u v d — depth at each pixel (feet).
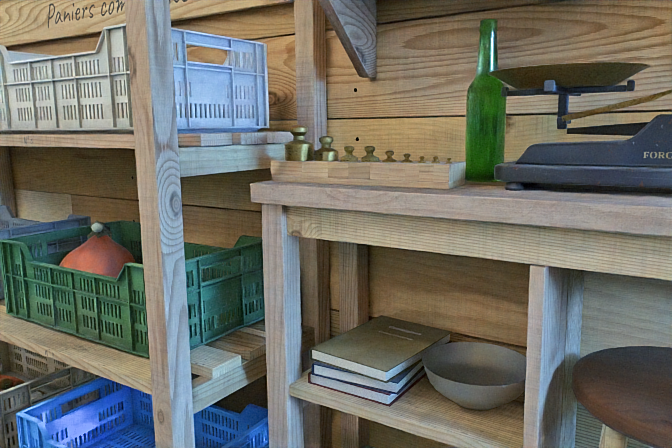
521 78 2.400
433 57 3.410
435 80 3.423
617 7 2.852
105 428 4.825
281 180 3.101
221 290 3.572
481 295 3.456
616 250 2.182
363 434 3.965
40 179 5.926
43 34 5.378
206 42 3.306
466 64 3.307
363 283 3.796
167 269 2.826
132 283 3.280
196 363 3.241
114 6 4.775
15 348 6.057
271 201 2.985
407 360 3.047
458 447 2.657
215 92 3.394
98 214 5.464
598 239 2.211
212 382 3.196
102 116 3.206
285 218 3.044
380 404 2.943
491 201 2.339
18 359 6.056
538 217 2.245
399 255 3.726
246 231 4.442
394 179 2.760
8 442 4.774
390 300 3.814
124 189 5.196
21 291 3.978
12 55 3.957
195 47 4.462
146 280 2.881
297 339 3.225
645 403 2.237
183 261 2.908
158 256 2.802
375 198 2.638
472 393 2.719
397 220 2.681
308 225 2.973
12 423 5.080
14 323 3.960
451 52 3.345
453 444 2.667
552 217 2.216
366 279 3.825
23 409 4.700
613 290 3.045
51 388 5.748
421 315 3.701
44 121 3.531
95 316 3.531
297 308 3.201
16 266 3.972
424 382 3.188
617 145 2.361
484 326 3.474
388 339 3.298
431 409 2.886
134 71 2.702
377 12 3.569
